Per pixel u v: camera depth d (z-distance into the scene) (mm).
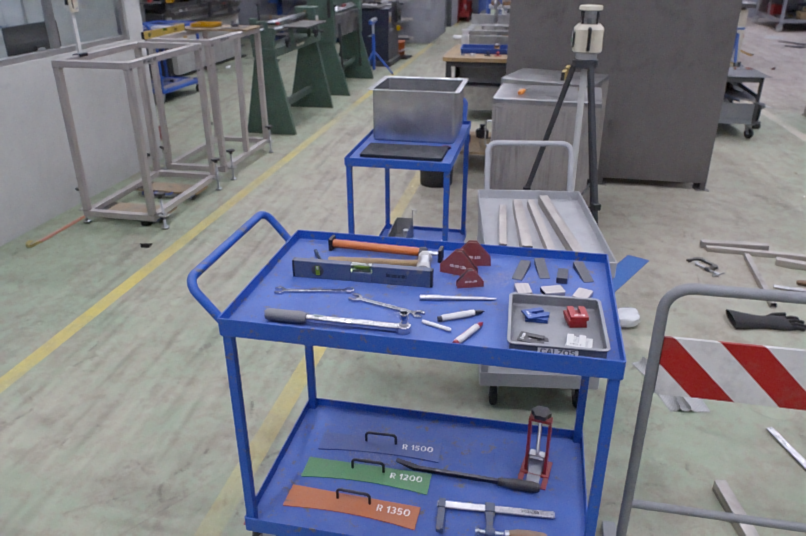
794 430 2525
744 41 12893
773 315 3278
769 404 1590
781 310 3357
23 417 2598
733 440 2474
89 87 4767
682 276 3705
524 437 2266
